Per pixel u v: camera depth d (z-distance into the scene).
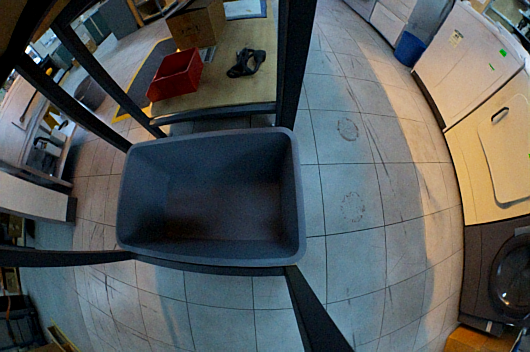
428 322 0.447
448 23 0.386
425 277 0.559
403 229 0.658
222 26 0.841
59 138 0.598
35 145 0.517
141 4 1.209
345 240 0.659
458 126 0.657
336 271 0.618
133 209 0.360
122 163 0.784
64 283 0.460
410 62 1.026
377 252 0.633
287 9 0.164
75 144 0.865
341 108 0.871
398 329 0.475
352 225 0.678
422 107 0.915
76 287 0.483
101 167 0.780
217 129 0.830
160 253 0.283
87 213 0.678
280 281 0.612
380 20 1.133
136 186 0.382
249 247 0.385
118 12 1.085
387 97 0.919
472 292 0.352
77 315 0.385
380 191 0.722
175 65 0.677
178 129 0.839
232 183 0.532
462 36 0.334
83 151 0.832
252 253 0.327
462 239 0.594
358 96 0.907
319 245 0.656
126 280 0.574
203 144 0.390
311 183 0.739
